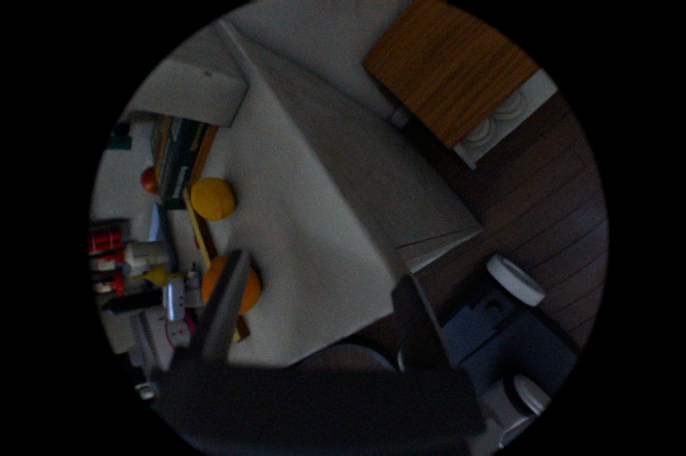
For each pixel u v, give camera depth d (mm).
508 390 533
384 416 61
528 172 718
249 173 279
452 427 62
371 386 66
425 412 64
